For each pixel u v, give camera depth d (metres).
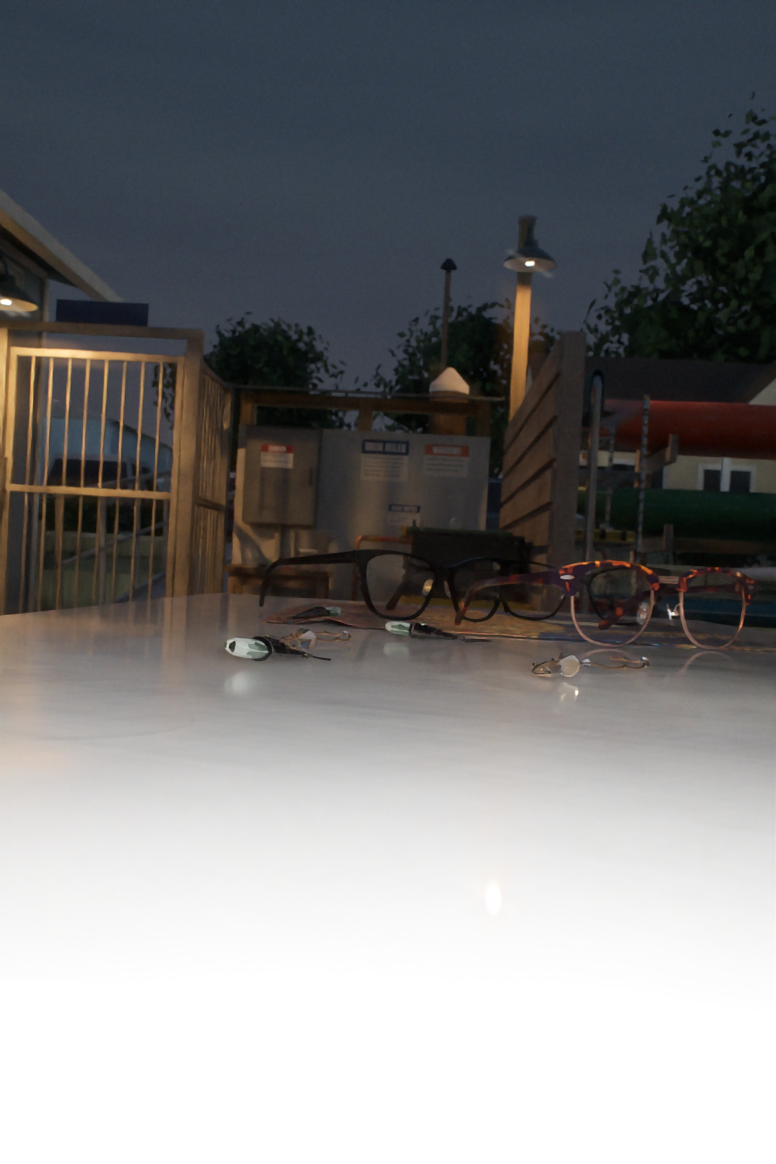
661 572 0.866
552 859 0.144
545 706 0.314
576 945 0.111
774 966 0.108
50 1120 0.089
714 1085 0.088
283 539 7.061
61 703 0.266
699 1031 0.092
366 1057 0.089
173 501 6.156
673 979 0.103
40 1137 0.089
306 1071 0.089
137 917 0.112
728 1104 0.088
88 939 0.105
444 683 0.363
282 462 6.930
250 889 0.124
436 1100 0.088
